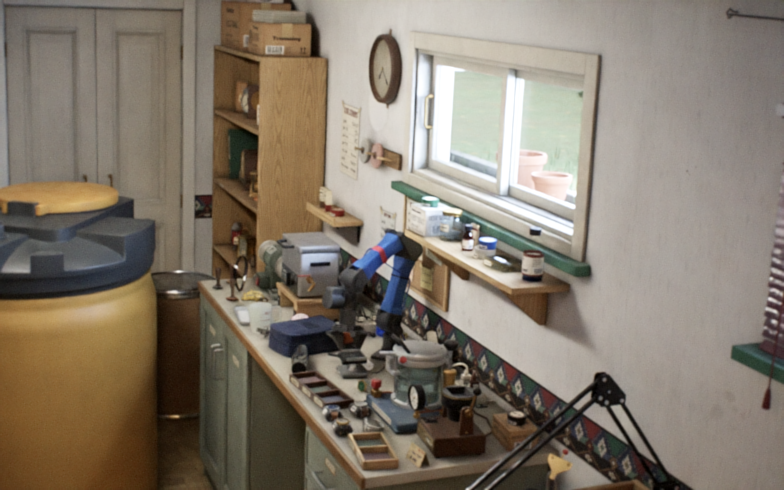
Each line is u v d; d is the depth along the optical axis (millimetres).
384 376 3584
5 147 5311
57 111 5383
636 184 2656
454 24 3569
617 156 2727
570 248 2933
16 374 3933
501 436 3072
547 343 3090
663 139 2547
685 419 2511
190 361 5370
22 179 5387
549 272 3064
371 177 4330
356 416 3213
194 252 5795
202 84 5619
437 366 3215
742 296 2311
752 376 2291
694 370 2473
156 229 5705
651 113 2587
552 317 3059
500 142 3424
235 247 5600
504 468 2986
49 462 4036
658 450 2614
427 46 3748
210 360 4315
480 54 3379
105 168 5528
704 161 2411
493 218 3344
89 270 3971
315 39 4913
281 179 4782
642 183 2633
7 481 4017
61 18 5293
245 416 3974
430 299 3802
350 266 3664
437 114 3882
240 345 4000
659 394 2602
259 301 4337
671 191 2527
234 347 4105
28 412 3972
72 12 5306
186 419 5410
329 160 4800
